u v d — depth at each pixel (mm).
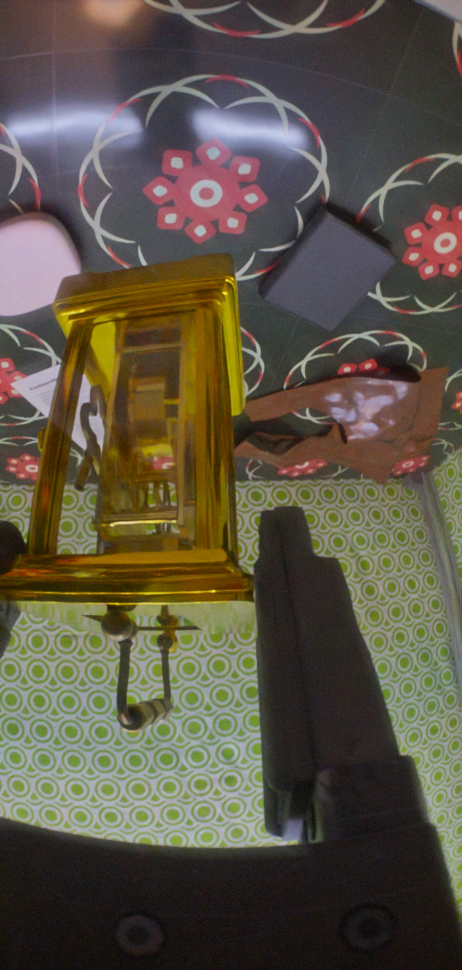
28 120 182
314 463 694
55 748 489
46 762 477
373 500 758
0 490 644
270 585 74
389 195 263
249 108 199
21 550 113
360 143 223
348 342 428
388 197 265
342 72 172
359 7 126
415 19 126
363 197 266
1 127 181
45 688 527
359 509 744
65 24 127
